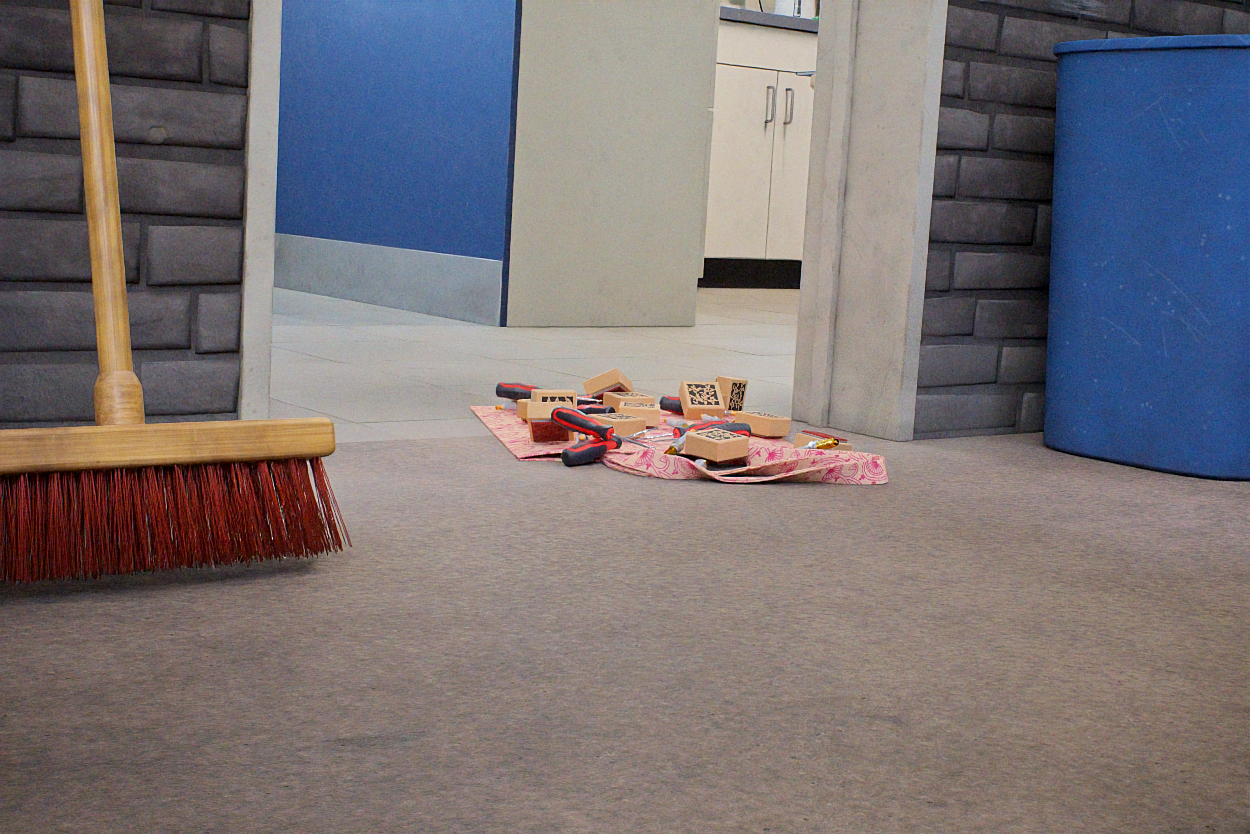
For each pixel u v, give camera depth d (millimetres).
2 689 967
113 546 1194
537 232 3620
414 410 2228
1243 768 956
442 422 2135
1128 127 2058
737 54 5462
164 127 1545
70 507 1199
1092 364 2126
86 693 969
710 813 838
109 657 1041
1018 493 1850
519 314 3621
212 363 1607
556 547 1434
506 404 2192
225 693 984
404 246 3897
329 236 4182
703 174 3878
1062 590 1383
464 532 1473
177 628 1115
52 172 1488
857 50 2231
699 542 1489
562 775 880
